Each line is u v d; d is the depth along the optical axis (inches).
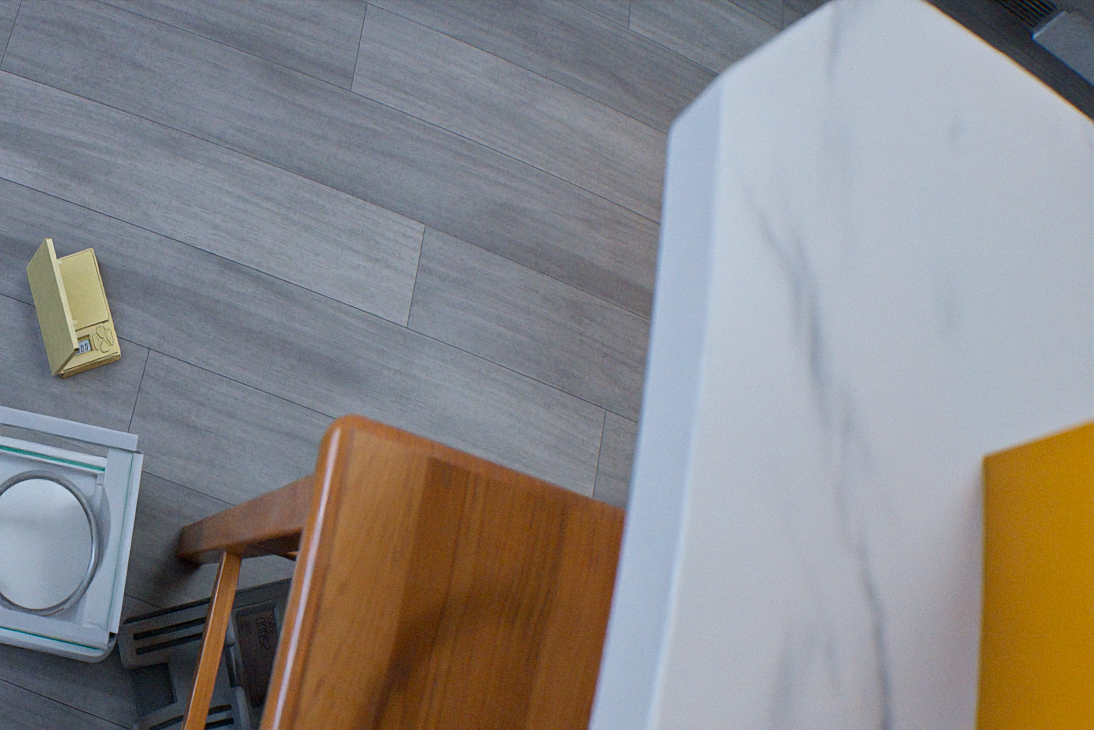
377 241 49.37
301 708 20.58
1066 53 50.34
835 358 11.31
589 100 50.69
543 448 47.11
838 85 12.09
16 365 48.62
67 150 50.70
